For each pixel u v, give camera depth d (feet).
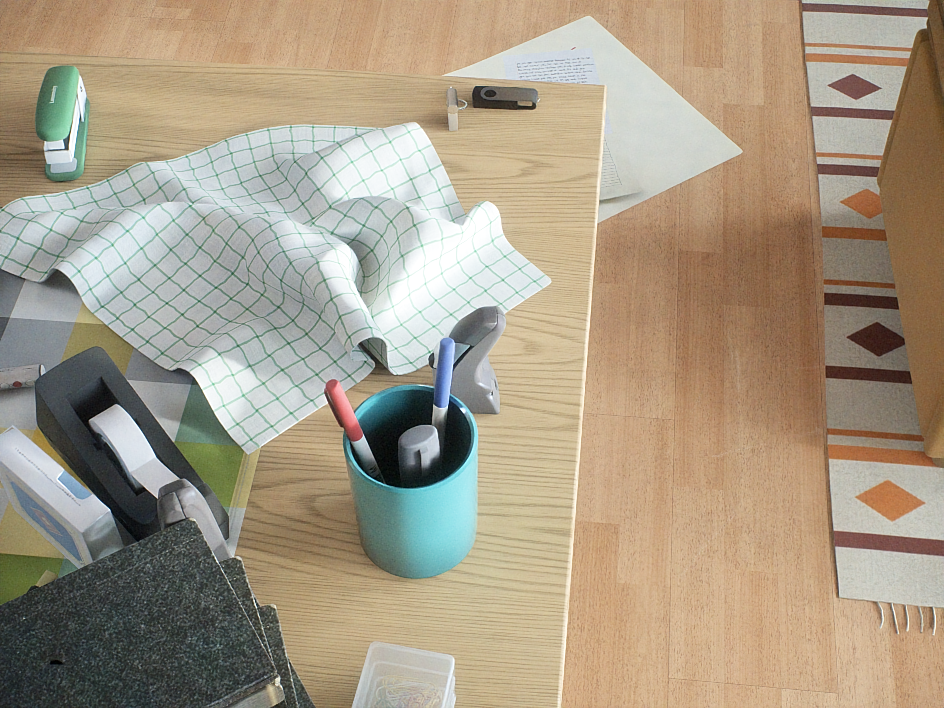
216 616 2.548
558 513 3.091
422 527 2.833
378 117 3.906
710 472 6.090
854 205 7.057
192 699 2.448
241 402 3.283
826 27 7.929
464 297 3.481
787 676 5.490
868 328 6.558
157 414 3.276
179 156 3.821
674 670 5.514
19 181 3.771
